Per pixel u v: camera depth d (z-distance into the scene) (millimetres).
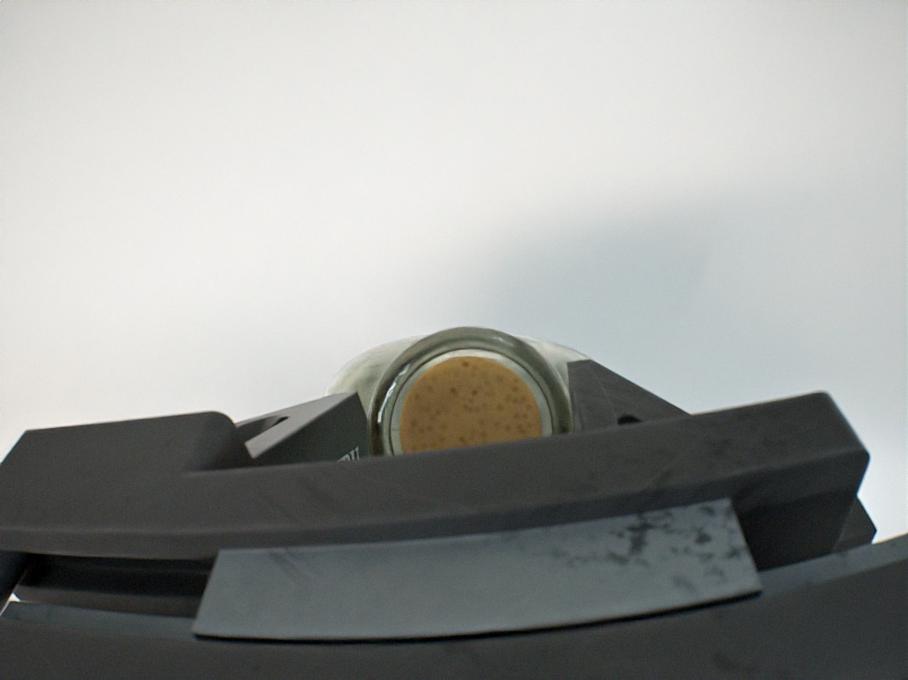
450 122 267
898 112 261
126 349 254
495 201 259
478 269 254
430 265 255
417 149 265
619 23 275
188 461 51
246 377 249
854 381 237
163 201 267
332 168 266
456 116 268
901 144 258
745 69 268
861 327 241
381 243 258
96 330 257
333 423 87
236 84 277
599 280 251
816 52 269
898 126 260
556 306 249
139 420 58
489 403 69
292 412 88
